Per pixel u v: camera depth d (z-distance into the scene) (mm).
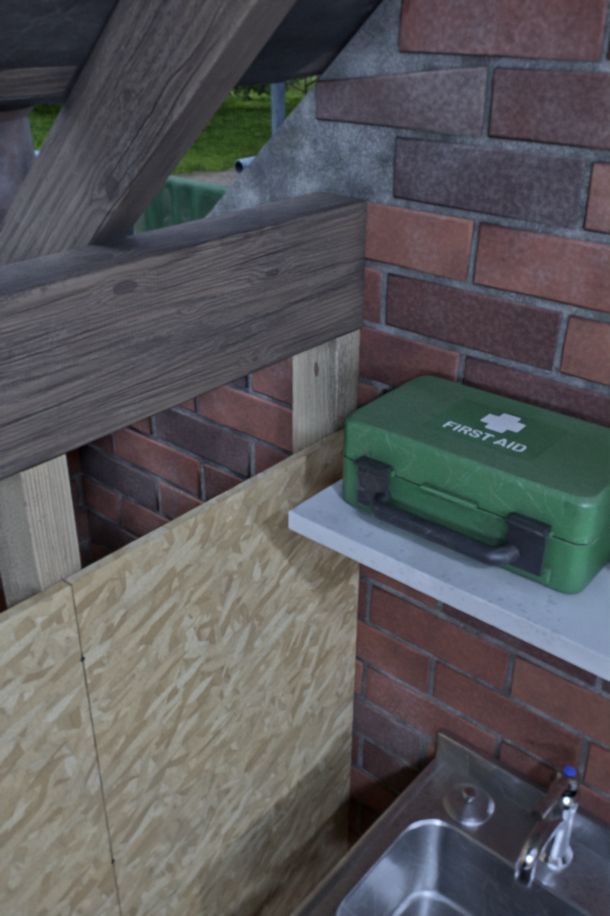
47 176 805
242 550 992
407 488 848
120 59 687
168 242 813
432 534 804
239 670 1065
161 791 1018
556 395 920
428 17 860
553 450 811
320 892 1049
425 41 871
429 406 895
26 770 834
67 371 738
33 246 862
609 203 812
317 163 1020
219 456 1339
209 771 1085
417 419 867
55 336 717
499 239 897
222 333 871
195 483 1404
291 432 1210
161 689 957
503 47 822
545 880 1068
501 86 837
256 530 1001
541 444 821
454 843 1141
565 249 854
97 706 884
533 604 767
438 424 857
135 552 856
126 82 692
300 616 1137
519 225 883
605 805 1082
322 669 1229
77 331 733
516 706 1123
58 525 785
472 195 900
